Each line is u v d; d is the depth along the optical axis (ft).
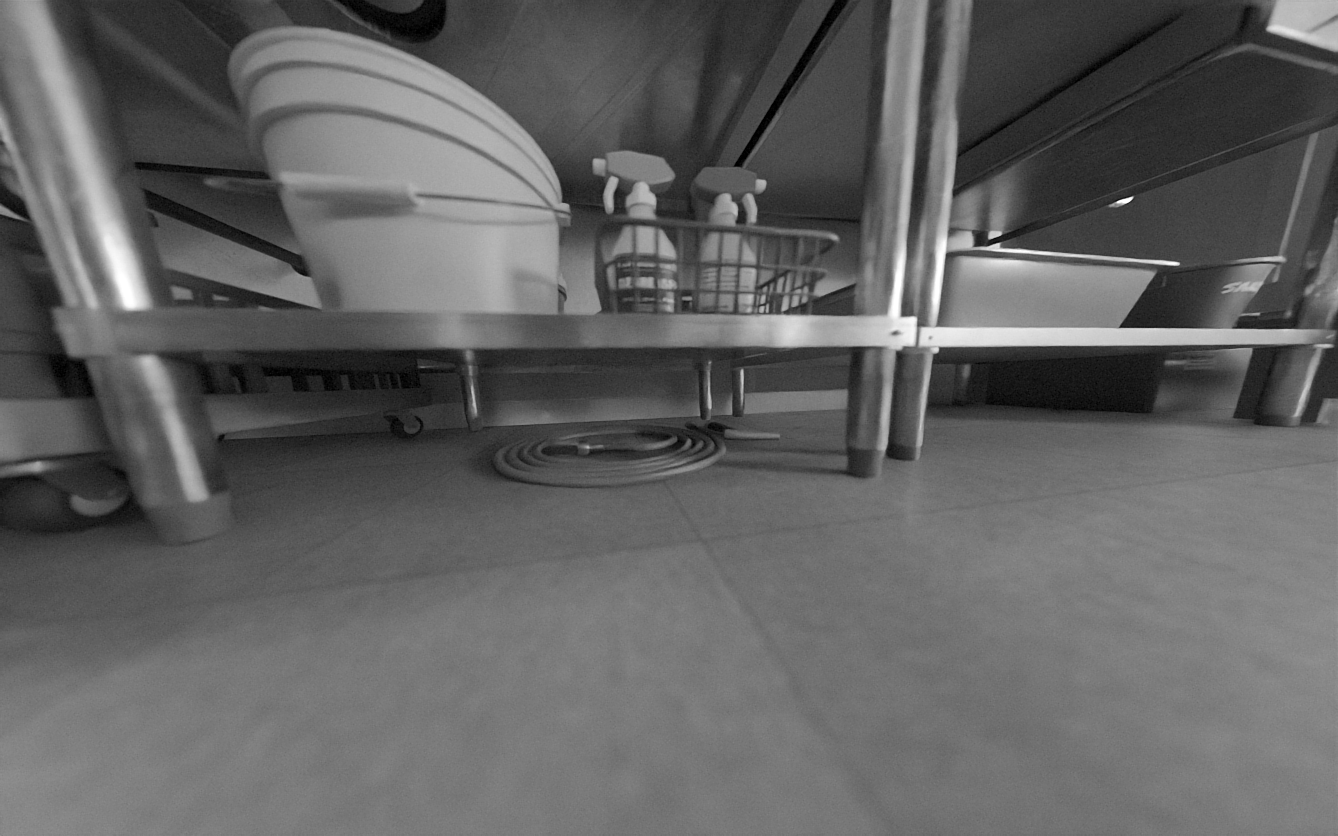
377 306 0.816
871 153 0.942
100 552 0.713
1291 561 0.565
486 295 0.915
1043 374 2.973
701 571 0.582
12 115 0.559
